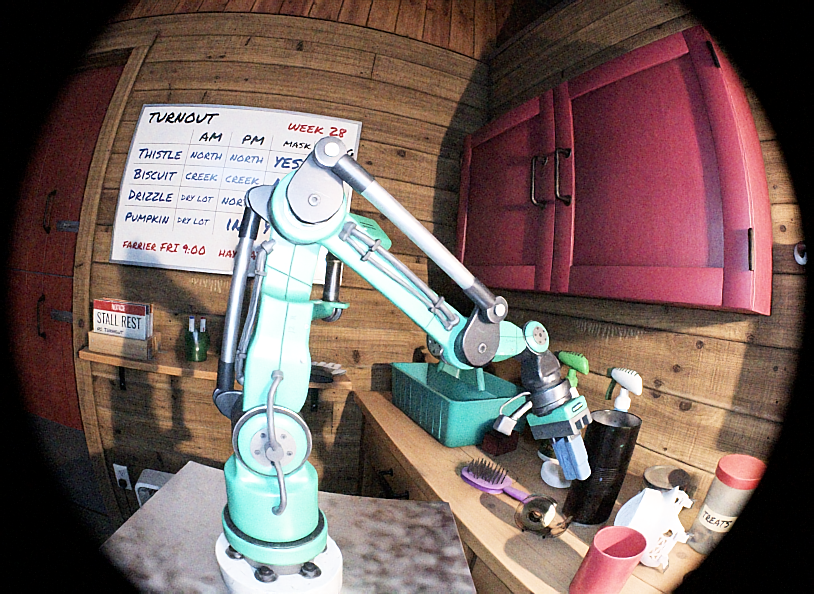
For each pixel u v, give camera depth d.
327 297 0.628
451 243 1.439
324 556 0.316
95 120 0.964
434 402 0.913
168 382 1.091
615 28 0.740
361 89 1.281
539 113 0.809
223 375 0.324
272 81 1.160
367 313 1.338
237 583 0.239
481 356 0.348
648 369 0.700
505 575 0.394
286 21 1.146
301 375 0.293
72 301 0.994
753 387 0.417
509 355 0.390
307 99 1.215
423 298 0.335
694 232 0.430
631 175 0.557
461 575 0.346
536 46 1.128
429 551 0.399
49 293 0.939
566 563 0.386
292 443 0.277
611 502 0.475
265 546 0.253
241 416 0.269
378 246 0.311
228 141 1.115
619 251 0.588
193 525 0.349
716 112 0.348
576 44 0.919
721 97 0.330
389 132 1.331
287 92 1.184
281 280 0.311
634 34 0.680
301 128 1.203
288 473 0.285
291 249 0.313
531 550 0.434
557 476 0.646
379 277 0.322
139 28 0.900
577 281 0.681
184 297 1.108
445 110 1.405
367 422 1.144
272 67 1.153
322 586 0.265
